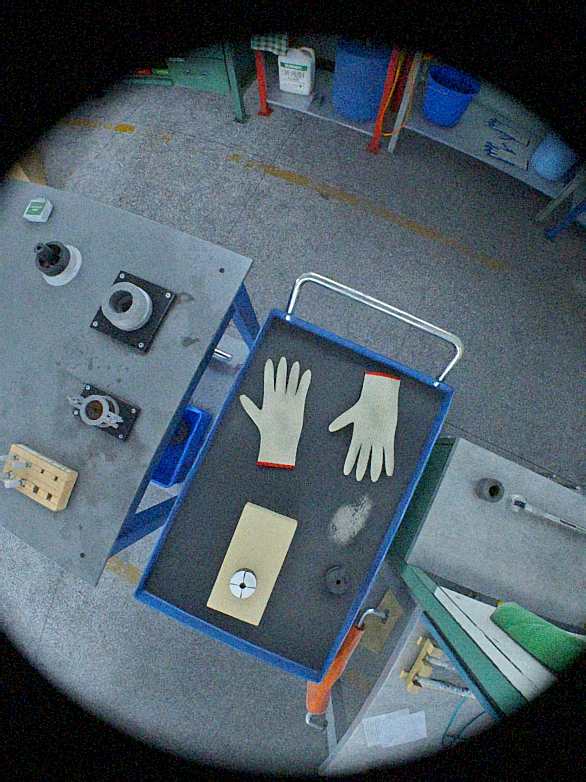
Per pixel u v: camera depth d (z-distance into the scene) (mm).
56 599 1390
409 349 1517
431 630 534
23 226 680
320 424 713
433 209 1596
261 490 698
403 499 692
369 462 704
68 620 1379
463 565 669
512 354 1515
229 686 1353
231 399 717
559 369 1508
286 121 1656
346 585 648
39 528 608
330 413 715
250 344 1120
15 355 646
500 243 1578
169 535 687
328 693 677
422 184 1612
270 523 660
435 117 1395
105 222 678
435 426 704
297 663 660
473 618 414
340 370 725
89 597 1394
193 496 696
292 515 692
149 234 674
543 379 1503
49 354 646
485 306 1540
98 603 1391
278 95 1572
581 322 1535
